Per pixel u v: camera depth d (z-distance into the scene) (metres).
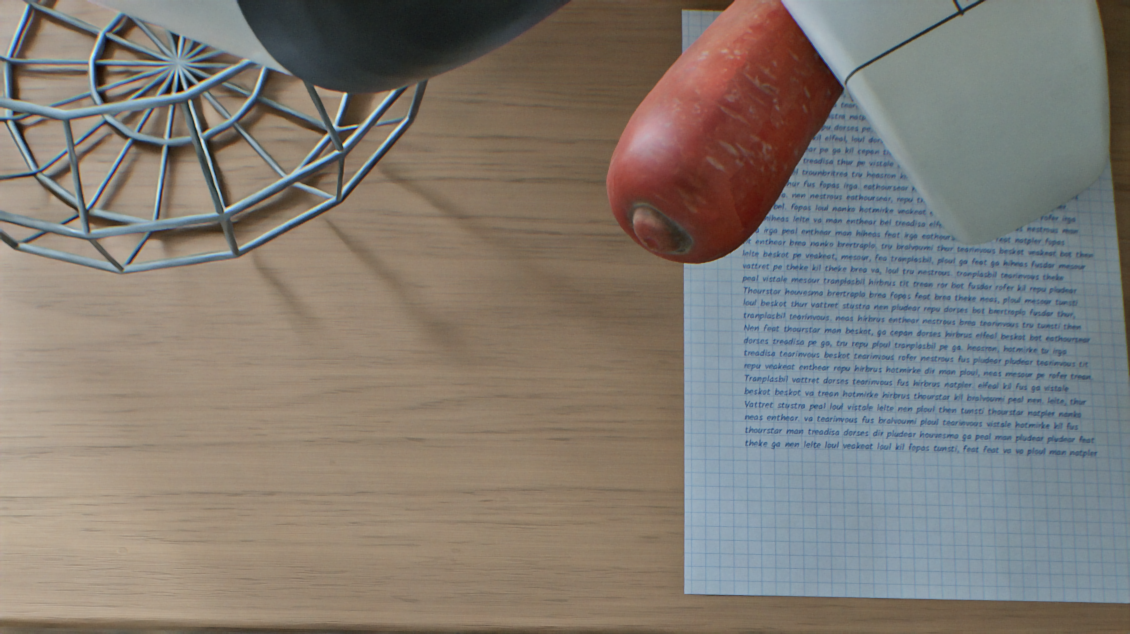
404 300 0.698
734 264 0.702
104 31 0.720
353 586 0.672
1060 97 0.354
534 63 0.721
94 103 0.717
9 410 0.687
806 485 0.682
